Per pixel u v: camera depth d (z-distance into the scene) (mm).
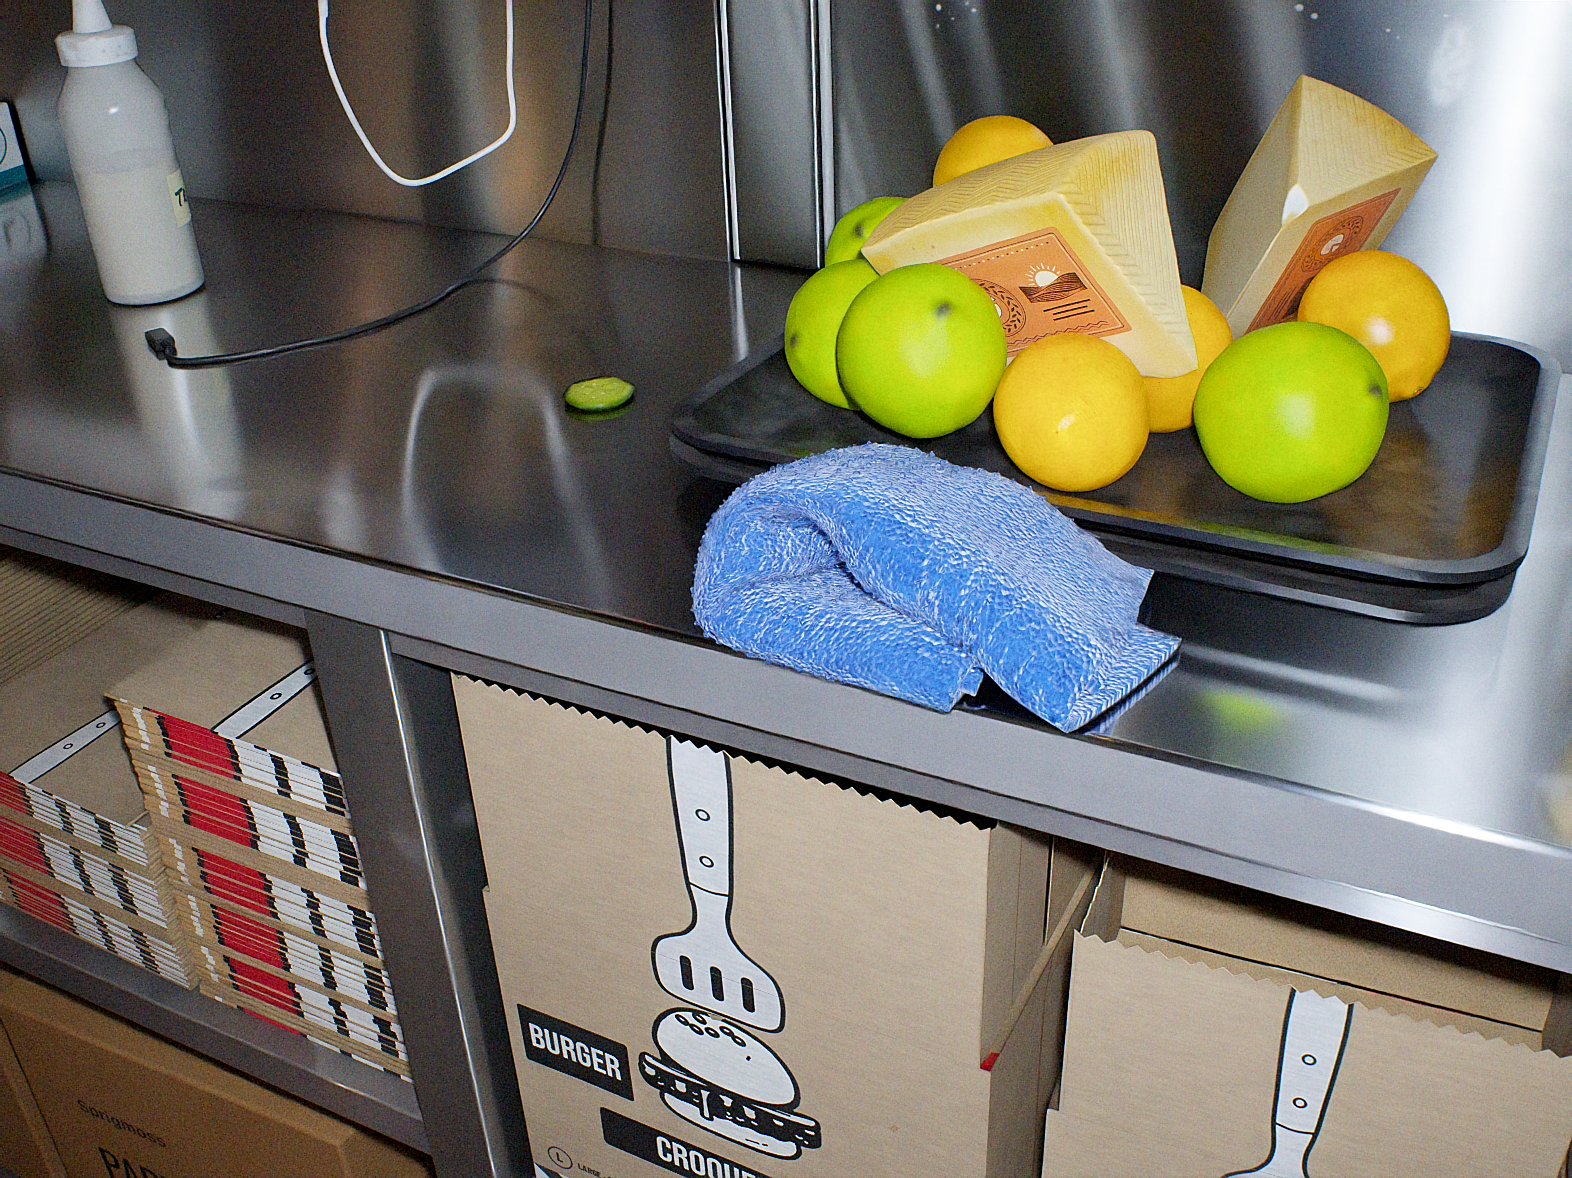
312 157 1013
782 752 564
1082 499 561
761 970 652
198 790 805
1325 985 678
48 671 991
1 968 1126
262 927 842
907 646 503
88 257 970
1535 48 666
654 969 688
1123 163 573
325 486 668
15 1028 1094
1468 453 624
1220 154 751
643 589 580
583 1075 758
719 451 619
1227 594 561
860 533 504
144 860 865
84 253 978
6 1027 1100
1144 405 578
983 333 579
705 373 760
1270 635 536
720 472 624
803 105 835
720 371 761
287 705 786
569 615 573
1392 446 632
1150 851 508
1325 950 669
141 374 791
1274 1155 584
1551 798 453
